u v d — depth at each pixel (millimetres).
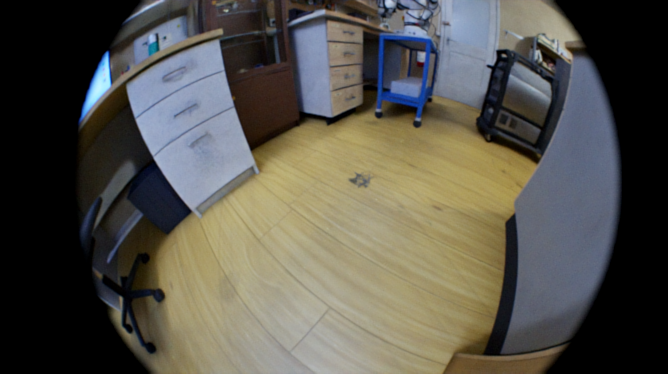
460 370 142
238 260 466
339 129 1189
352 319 349
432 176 772
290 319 342
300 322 338
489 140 1067
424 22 1073
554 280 114
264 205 660
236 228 566
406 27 833
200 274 395
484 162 869
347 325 336
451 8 1174
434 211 612
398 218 599
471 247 473
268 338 288
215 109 483
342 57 932
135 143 382
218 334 253
